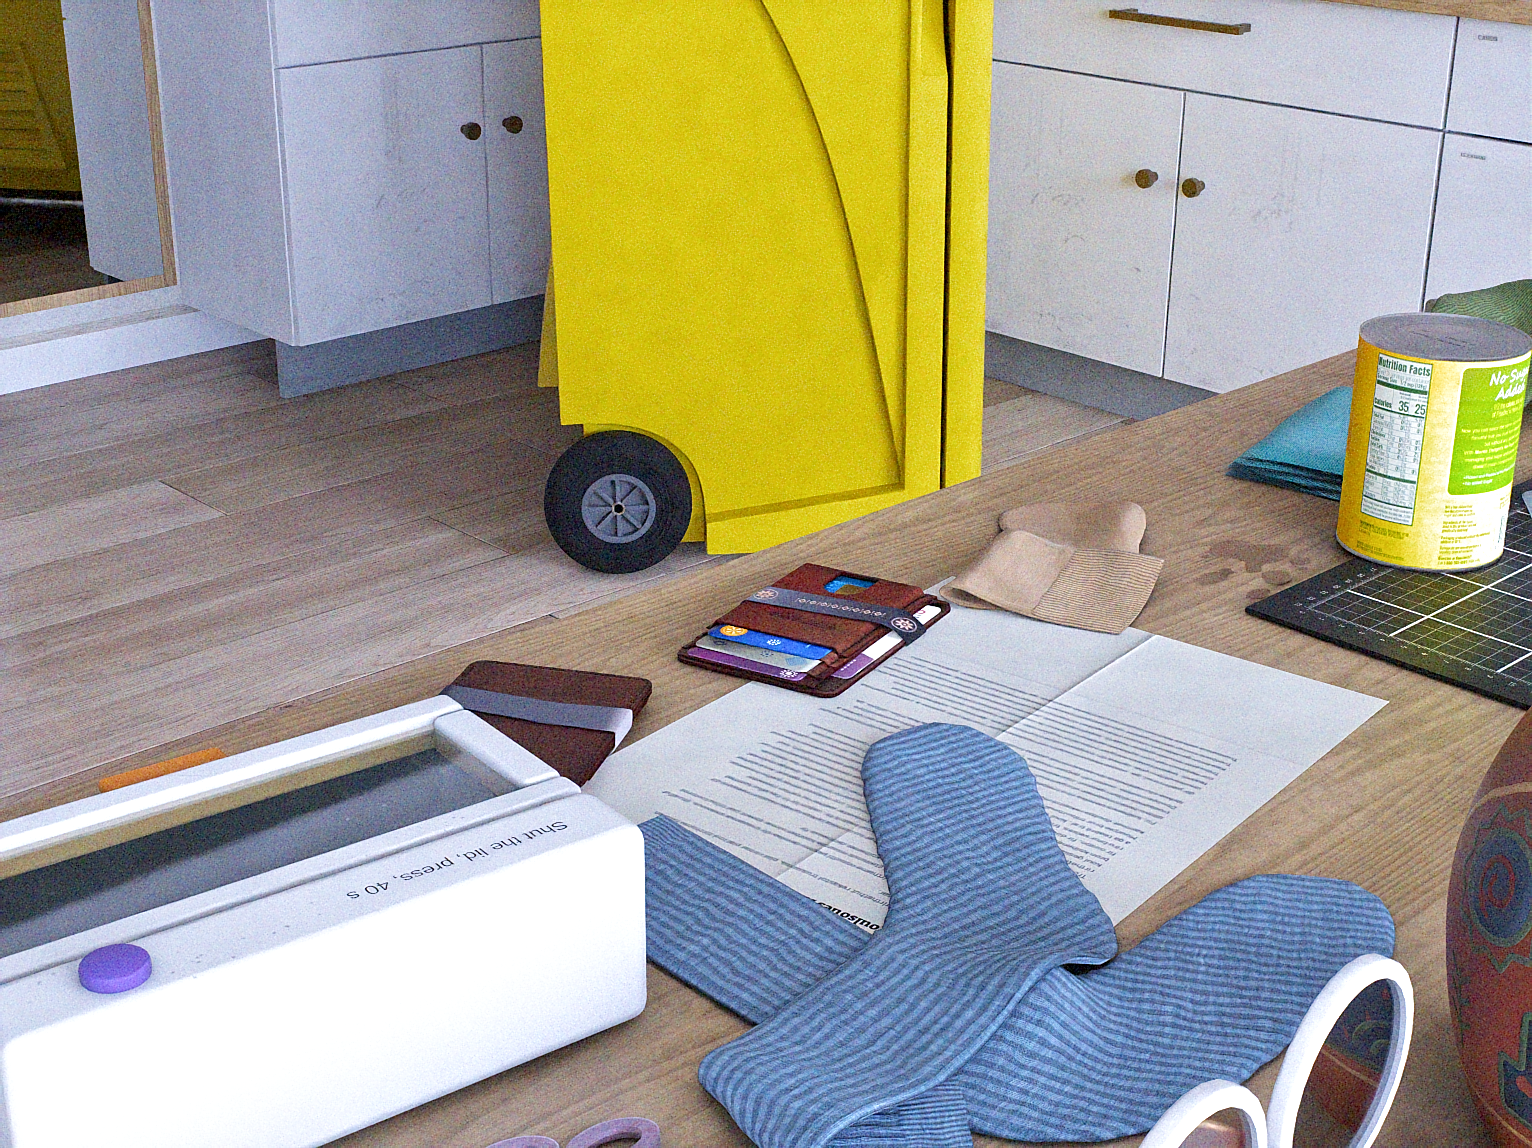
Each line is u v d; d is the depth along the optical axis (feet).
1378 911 2.345
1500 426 3.185
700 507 9.819
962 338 9.436
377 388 12.322
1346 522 3.331
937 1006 2.138
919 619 3.073
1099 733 2.766
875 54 9.000
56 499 10.609
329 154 11.674
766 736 2.751
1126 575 3.197
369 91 11.736
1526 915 1.764
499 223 12.586
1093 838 2.513
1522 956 1.768
